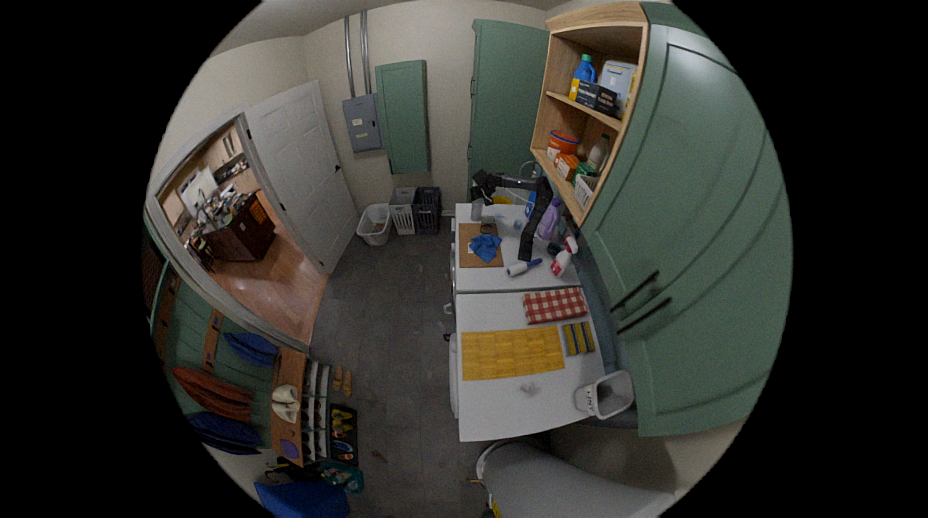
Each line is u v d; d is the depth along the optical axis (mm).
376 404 1304
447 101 1589
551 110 858
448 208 2706
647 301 341
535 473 525
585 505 158
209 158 1952
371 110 1470
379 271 2168
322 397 1156
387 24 832
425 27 931
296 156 1234
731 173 90
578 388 671
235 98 352
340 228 2177
